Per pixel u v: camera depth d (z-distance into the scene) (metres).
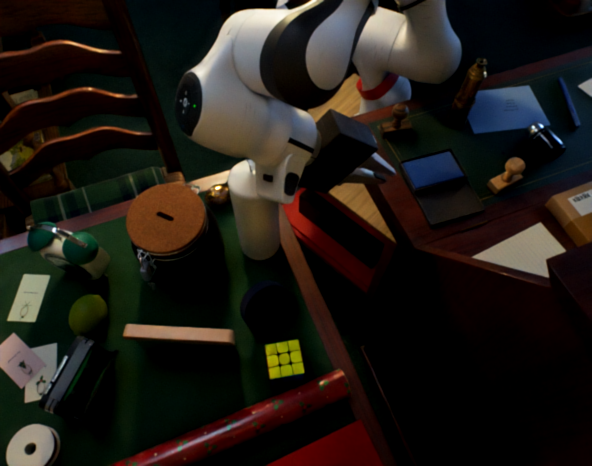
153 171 1.199
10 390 0.764
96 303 0.780
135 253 0.770
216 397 0.758
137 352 0.794
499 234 0.824
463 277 0.681
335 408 0.750
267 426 0.700
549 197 0.862
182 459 0.675
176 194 0.755
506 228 0.830
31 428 0.715
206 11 2.312
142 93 1.035
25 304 0.835
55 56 0.937
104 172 1.831
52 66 0.951
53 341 0.803
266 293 0.767
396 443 1.356
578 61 1.039
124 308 0.832
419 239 0.819
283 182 0.614
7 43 1.818
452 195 0.860
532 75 1.017
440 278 0.753
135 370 0.779
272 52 0.467
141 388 0.765
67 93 1.011
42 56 0.928
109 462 0.712
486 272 0.619
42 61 0.936
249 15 0.527
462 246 0.813
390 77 1.015
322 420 0.741
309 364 0.784
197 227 0.728
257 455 0.716
